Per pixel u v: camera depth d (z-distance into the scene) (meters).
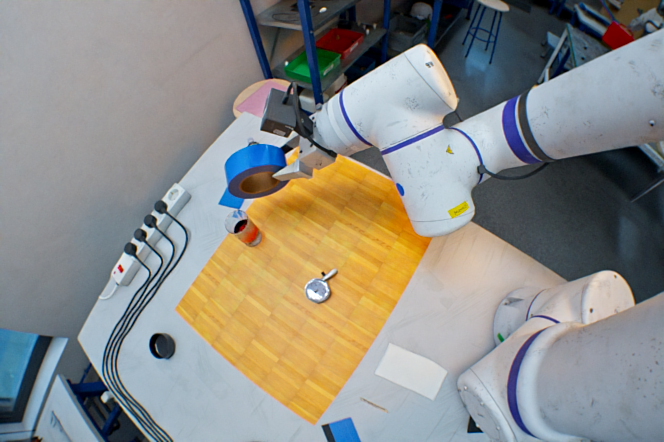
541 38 2.355
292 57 1.492
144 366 0.546
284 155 0.520
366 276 0.601
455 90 1.953
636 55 0.095
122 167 0.954
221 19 0.976
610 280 0.265
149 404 0.501
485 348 0.499
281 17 1.061
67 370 0.943
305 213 0.681
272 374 0.528
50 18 0.389
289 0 1.156
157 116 0.995
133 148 0.964
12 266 0.579
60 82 0.544
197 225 0.701
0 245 0.513
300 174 0.447
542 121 0.225
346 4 1.068
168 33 0.811
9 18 0.265
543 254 1.340
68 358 0.943
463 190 0.327
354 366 0.521
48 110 0.550
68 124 0.646
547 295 0.387
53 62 0.484
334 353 0.537
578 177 1.518
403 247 0.620
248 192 0.539
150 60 0.817
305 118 0.399
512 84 1.964
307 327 0.567
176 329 0.585
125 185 1.009
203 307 0.604
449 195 0.320
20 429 0.609
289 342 0.556
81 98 0.647
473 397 0.301
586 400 0.116
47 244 0.724
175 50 0.888
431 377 0.490
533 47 2.249
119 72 0.731
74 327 0.957
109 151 0.861
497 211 1.494
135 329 0.590
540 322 0.318
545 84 0.220
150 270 0.637
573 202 1.445
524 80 1.986
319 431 0.466
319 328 0.563
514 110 0.268
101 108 0.741
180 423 0.481
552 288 0.396
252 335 0.568
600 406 0.098
